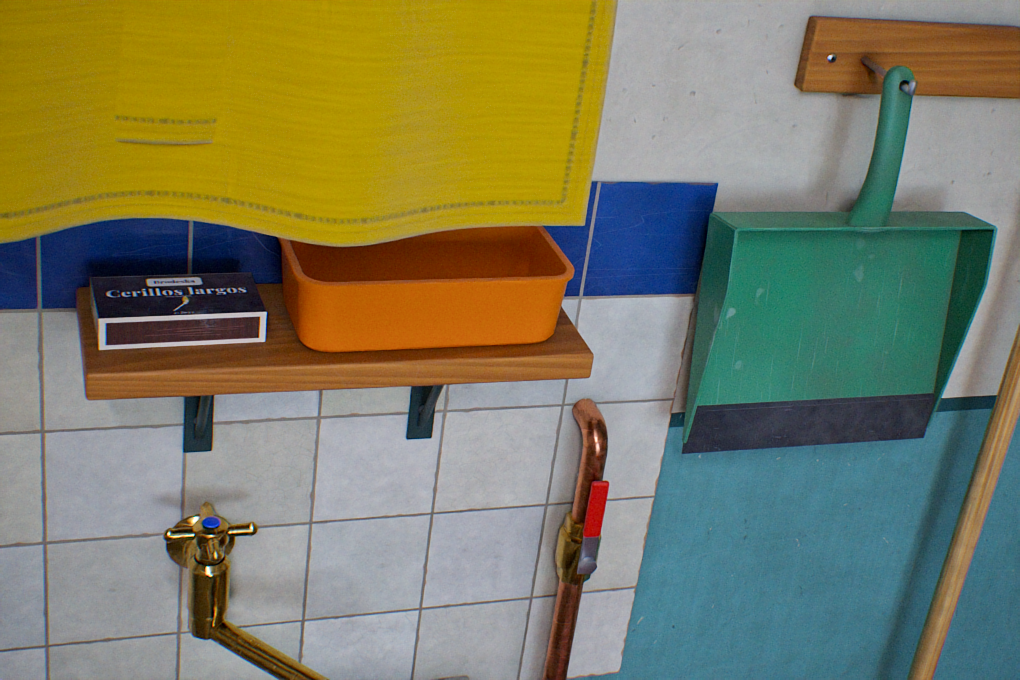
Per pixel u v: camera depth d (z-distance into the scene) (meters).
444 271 1.165
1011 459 1.512
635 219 1.223
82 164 0.730
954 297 1.301
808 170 1.259
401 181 0.771
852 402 1.303
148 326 1.020
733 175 1.236
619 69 1.155
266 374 1.031
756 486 1.413
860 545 1.499
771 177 1.250
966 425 1.467
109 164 0.741
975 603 1.601
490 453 1.288
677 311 1.282
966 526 1.434
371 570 1.306
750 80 1.198
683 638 1.479
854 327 1.282
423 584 1.333
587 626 1.425
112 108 0.729
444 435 1.263
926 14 1.223
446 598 1.350
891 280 1.280
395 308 1.051
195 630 1.192
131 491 1.188
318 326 1.041
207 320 1.035
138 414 1.157
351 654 1.344
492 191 0.811
